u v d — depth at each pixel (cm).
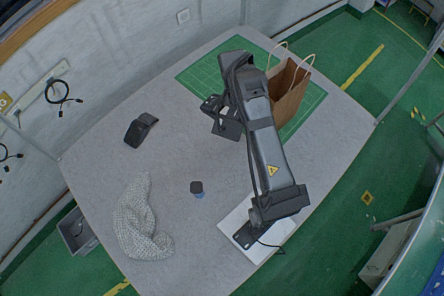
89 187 91.5
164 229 84.6
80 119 123.3
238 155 95.8
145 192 88.0
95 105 125.6
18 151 97.6
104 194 90.2
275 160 42.2
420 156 184.4
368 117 101.9
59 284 145.8
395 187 173.9
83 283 148.4
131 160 96.1
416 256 79.9
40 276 146.7
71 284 147.0
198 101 106.8
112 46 106.4
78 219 170.0
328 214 169.0
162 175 93.2
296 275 151.8
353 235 160.8
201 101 106.7
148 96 109.1
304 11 211.1
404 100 211.9
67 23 77.8
